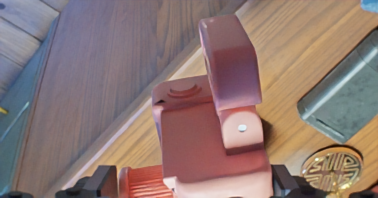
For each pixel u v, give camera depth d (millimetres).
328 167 481
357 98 413
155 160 470
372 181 510
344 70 401
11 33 1223
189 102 235
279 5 379
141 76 497
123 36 602
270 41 398
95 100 570
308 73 420
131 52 553
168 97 241
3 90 1327
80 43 750
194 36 446
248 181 181
